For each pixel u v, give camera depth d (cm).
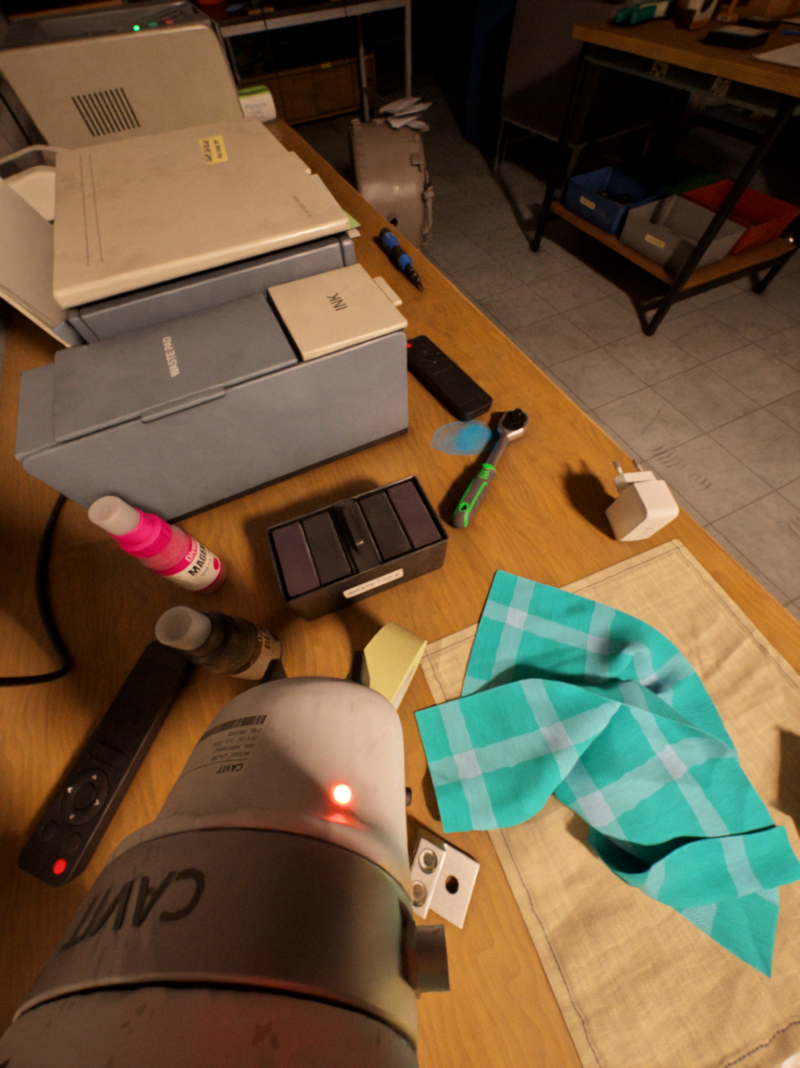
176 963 5.3
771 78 97.7
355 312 28.0
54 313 31.3
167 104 62.7
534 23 181.5
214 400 25.6
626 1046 18.2
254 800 8.5
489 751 24.1
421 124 153.5
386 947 6.7
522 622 28.4
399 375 31.1
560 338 162.0
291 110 297.6
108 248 27.8
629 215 152.3
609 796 21.6
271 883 6.3
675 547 30.9
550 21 175.4
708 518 115.8
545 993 19.3
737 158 242.3
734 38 107.6
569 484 34.7
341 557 26.2
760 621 27.8
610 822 21.0
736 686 25.7
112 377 25.8
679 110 169.9
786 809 22.3
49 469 24.5
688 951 19.7
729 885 20.0
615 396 143.3
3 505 36.9
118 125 62.3
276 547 26.8
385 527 27.2
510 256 197.3
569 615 28.5
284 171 34.1
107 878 6.9
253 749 9.8
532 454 36.6
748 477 122.3
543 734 23.7
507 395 40.8
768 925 19.9
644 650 25.5
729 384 143.4
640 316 166.7
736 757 23.5
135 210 31.0
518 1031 18.7
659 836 20.6
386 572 26.7
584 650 26.9
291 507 35.0
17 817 24.2
